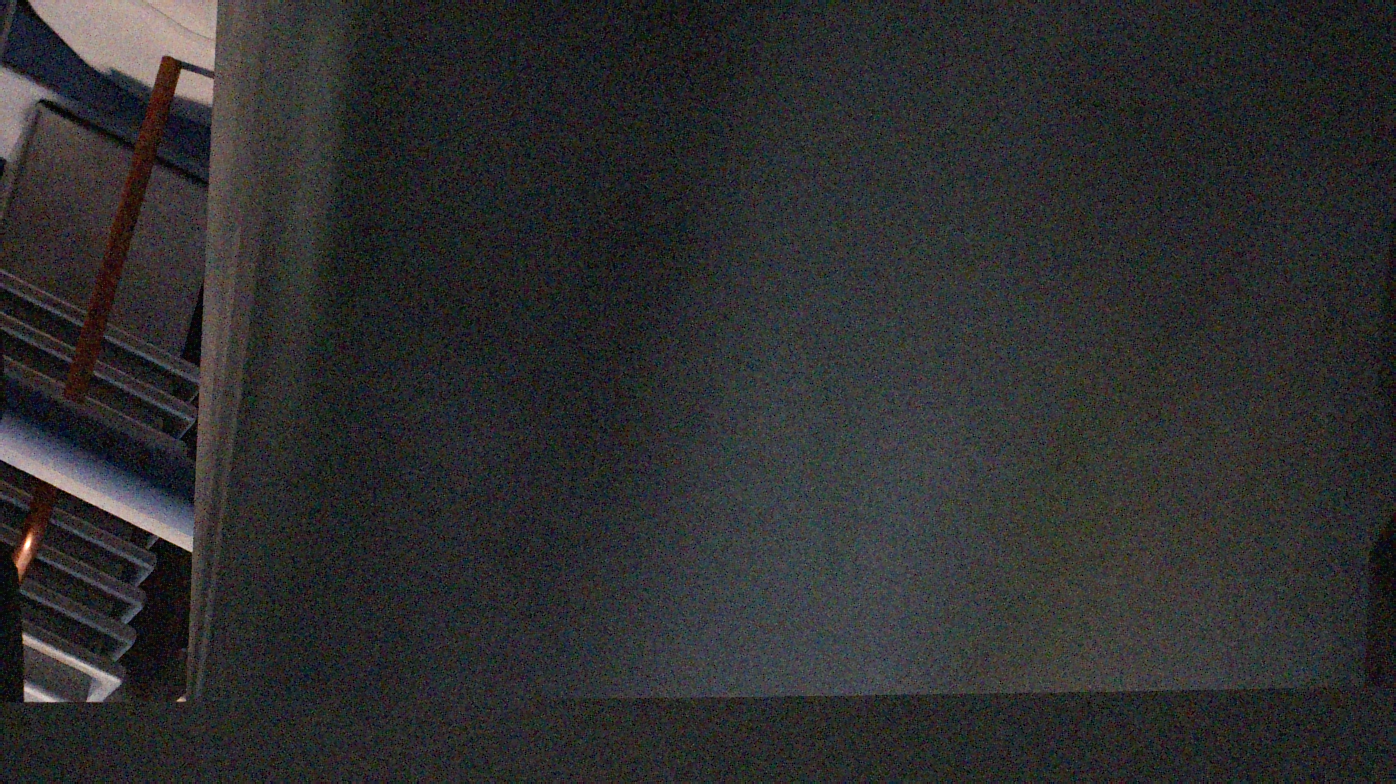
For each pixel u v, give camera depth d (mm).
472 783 61
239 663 363
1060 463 340
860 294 341
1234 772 61
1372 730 63
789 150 343
